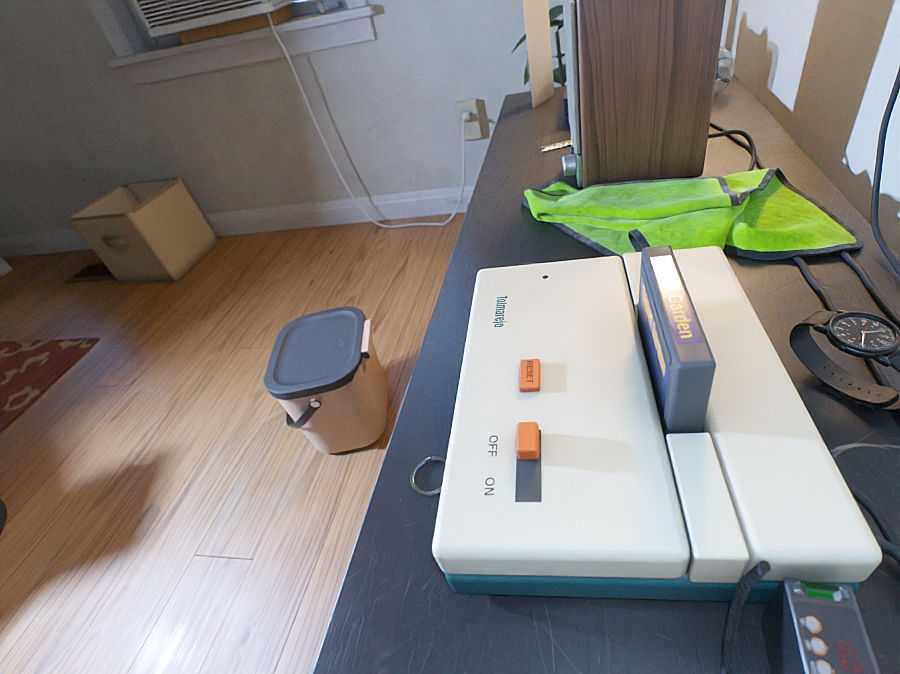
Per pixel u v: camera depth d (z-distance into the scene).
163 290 1.752
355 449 1.037
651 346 0.295
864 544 0.203
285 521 0.935
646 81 0.510
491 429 0.283
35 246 2.226
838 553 0.203
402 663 0.252
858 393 0.316
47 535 1.013
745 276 0.433
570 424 0.276
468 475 0.262
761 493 0.226
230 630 0.798
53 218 2.115
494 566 0.236
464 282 0.507
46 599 0.902
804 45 0.654
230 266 1.800
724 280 0.345
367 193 1.810
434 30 1.416
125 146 1.823
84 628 0.846
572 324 0.339
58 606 0.886
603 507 0.235
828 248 0.431
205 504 1.000
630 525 0.226
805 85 0.655
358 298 1.479
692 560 0.217
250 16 1.425
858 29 0.527
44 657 0.820
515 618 0.258
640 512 0.230
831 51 0.585
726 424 0.257
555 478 0.252
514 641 0.250
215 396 1.253
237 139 1.738
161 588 0.876
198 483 1.045
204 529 0.954
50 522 1.038
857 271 0.408
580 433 0.270
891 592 0.237
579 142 0.563
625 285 0.363
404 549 0.299
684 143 0.549
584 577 0.241
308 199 1.864
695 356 0.233
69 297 1.850
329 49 1.492
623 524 0.227
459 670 0.245
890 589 0.238
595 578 0.239
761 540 0.211
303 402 0.906
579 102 0.535
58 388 1.408
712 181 0.531
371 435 1.009
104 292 1.827
